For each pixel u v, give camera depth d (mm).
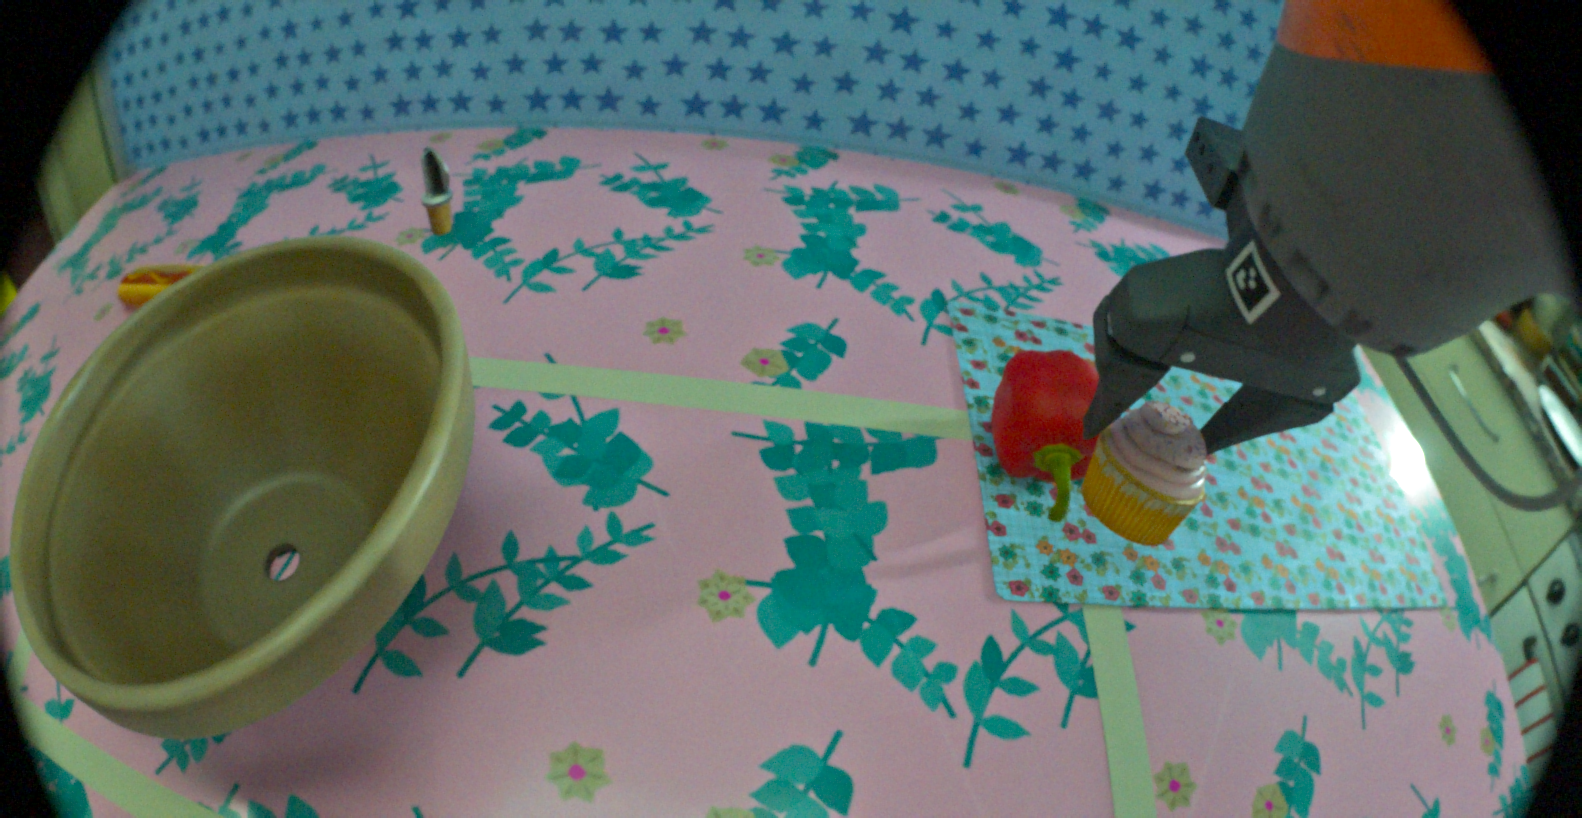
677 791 311
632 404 457
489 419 435
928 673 365
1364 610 420
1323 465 513
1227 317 217
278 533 350
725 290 541
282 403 368
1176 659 383
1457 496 832
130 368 292
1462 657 398
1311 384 236
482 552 376
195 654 274
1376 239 129
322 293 354
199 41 531
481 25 598
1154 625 397
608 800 303
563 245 559
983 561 413
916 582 399
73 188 1319
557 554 382
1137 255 677
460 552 373
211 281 320
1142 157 691
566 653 347
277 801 264
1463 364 818
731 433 451
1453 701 370
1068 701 361
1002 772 333
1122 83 628
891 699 353
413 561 248
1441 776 328
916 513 430
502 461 416
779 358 499
